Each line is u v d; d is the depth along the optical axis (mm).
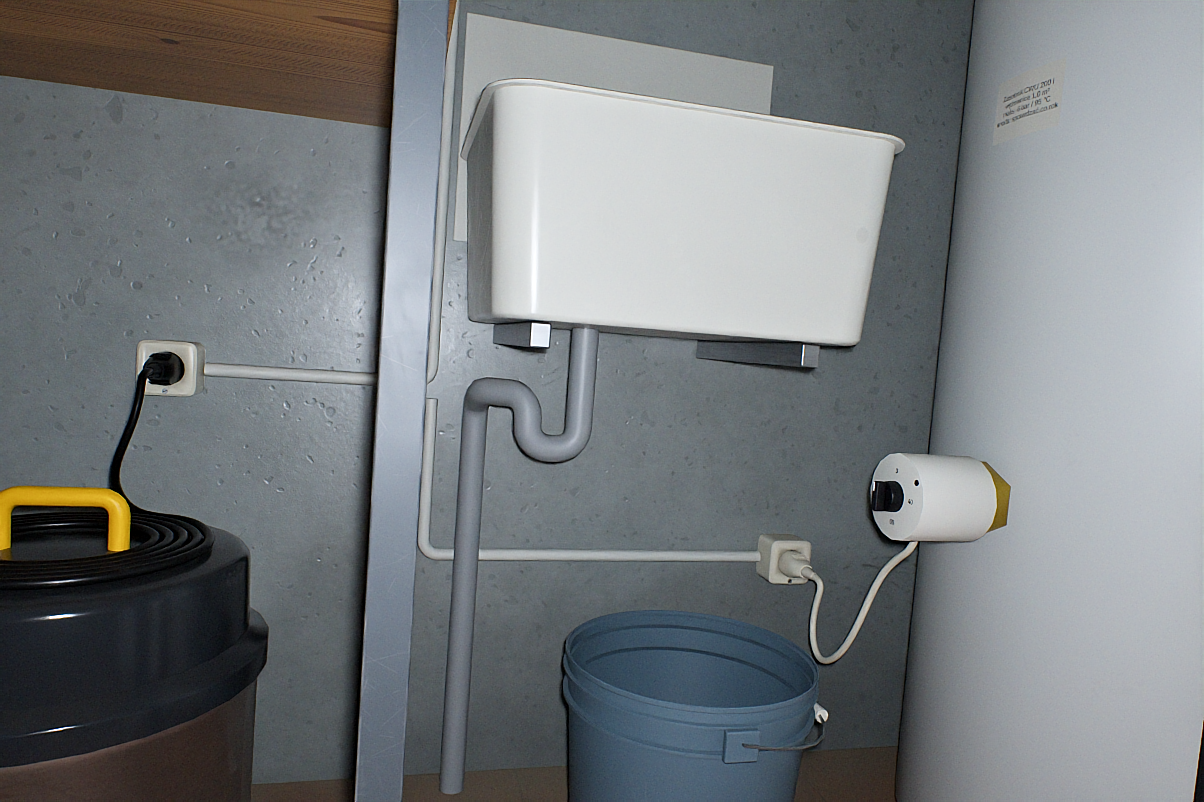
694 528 1125
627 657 992
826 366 1154
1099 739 735
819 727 1201
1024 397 801
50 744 511
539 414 905
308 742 1020
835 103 1123
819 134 745
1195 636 689
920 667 950
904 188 1161
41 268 904
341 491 1004
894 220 1161
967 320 893
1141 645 713
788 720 769
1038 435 786
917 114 1156
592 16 1031
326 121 964
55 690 524
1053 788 764
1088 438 745
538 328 746
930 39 1151
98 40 740
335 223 976
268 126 949
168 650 574
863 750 1215
